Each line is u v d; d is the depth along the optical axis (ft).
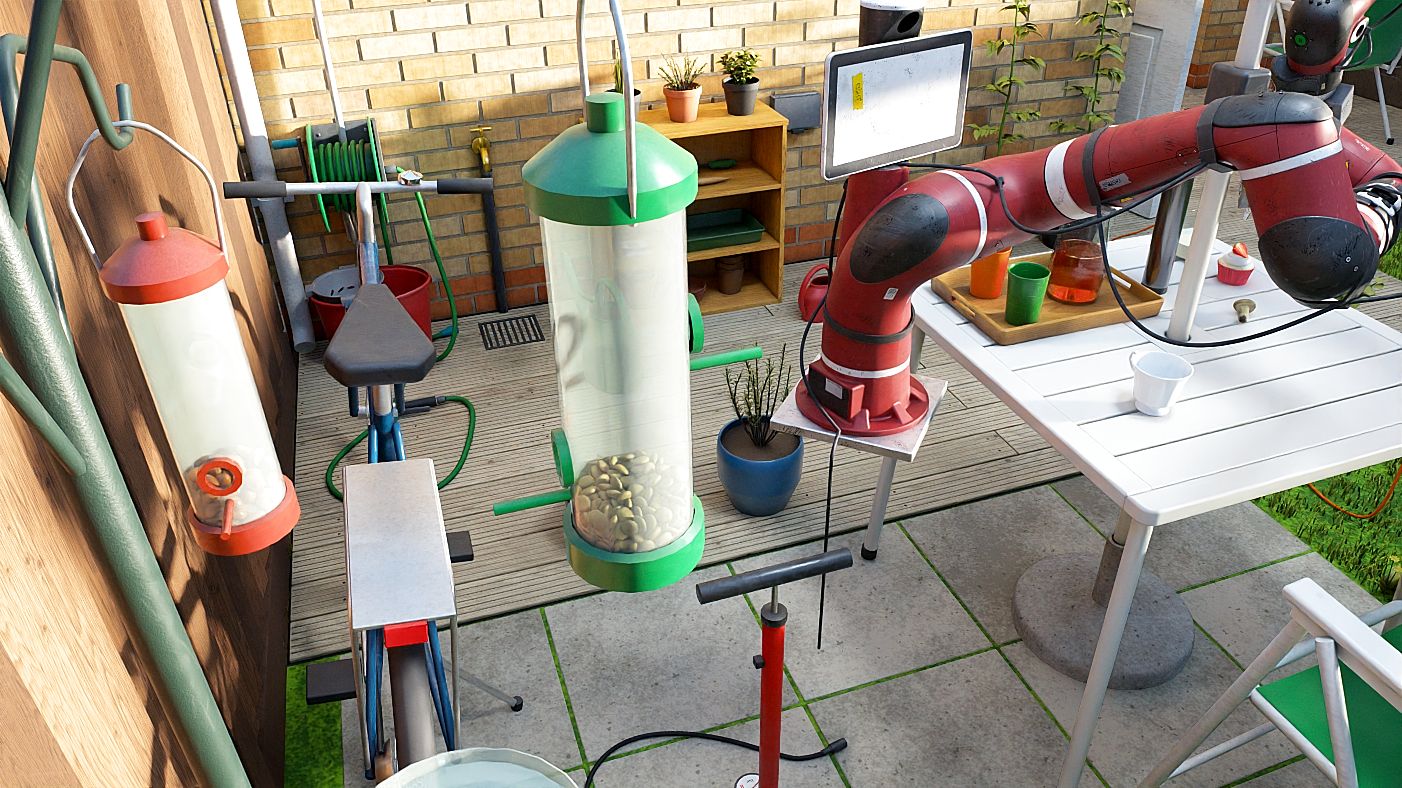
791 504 8.217
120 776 3.463
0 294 1.113
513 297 11.398
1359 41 4.896
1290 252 3.447
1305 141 3.345
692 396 9.713
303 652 6.890
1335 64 4.929
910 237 4.192
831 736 6.190
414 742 3.736
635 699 6.486
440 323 11.168
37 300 1.145
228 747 1.583
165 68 6.482
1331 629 3.883
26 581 3.012
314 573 7.596
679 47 10.568
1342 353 5.517
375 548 4.100
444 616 3.800
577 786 5.917
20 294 1.125
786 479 7.823
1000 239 4.382
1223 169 3.634
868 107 4.114
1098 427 4.933
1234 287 6.268
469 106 10.164
